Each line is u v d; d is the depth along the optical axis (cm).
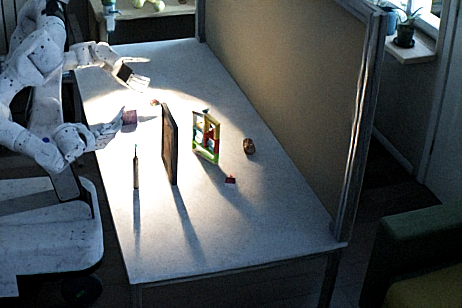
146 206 225.2
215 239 206.0
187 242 205.8
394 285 211.1
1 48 460.0
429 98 321.9
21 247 259.3
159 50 346.8
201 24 353.1
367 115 180.7
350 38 191.4
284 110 249.1
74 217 273.8
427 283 209.2
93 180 364.4
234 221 213.7
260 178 235.3
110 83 314.7
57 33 234.3
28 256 260.0
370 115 180.2
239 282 280.9
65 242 260.7
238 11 295.0
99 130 215.5
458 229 215.4
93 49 280.7
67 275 265.6
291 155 244.4
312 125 223.6
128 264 198.0
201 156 251.6
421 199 320.6
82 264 263.9
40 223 272.9
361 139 183.1
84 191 283.4
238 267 195.4
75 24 405.2
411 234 214.1
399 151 354.9
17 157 390.1
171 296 276.6
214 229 210.8
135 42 469.8
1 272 262.2
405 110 346.9
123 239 209.5
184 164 247.8
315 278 277.5
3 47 459.9
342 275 276.9
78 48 278.1
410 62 311.4
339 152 203.3
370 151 368.5
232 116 278.8
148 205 225.7
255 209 218.7
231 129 269.0
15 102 454.8
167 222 216.2
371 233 301.3
